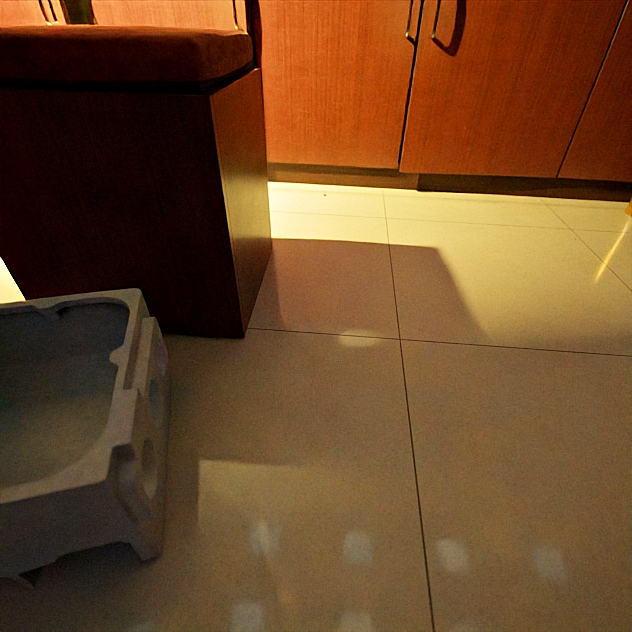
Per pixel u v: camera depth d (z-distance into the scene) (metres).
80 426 0.523
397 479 0.534
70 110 0.504
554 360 0.734
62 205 0.590
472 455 0.567
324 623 0.403
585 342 0.779
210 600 0.416
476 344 0.764
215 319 0.726
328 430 0.594
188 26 1.150
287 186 1.445
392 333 0.783
